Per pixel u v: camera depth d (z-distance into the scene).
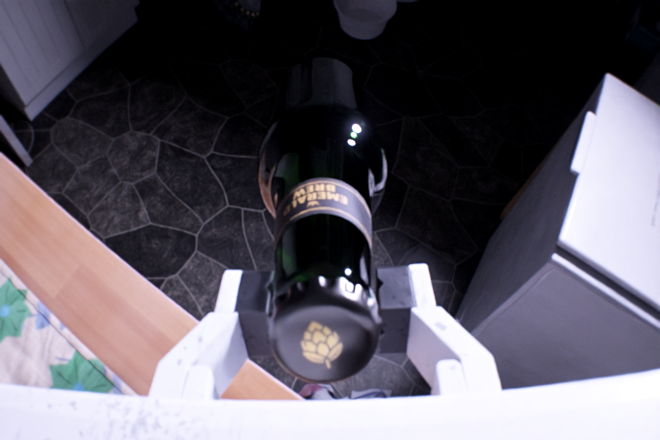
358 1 1.887
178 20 1.823
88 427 0.084
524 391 0.088
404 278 0.126
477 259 1.418
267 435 0.083
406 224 1.457
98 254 0.413
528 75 1.811
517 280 0.774
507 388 1.048
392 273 0.128
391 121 1.641
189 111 1.606
